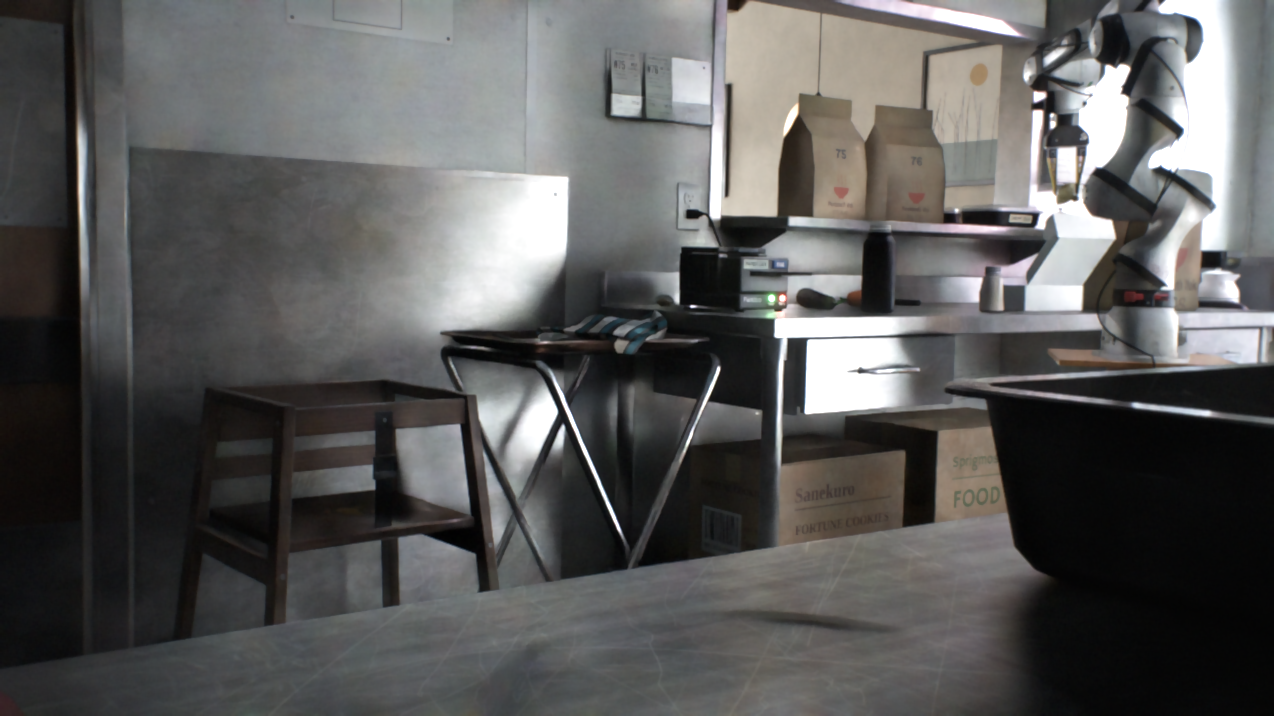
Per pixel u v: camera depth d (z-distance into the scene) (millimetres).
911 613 377
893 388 2642
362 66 2532
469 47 2667
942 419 3157
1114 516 388
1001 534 492
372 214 2565
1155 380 491
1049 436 402
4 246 2221
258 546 2480
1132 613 384
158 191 2320
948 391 421
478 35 2677
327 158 2504
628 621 362
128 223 2297
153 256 2323
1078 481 396
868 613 376
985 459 3035
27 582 2283
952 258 3609
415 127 2609
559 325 2847
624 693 302
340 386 2399
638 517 3023
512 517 2714
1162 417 356
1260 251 4477
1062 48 2843
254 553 2049
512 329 2776
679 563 432
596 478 2308
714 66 3048
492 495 2779
